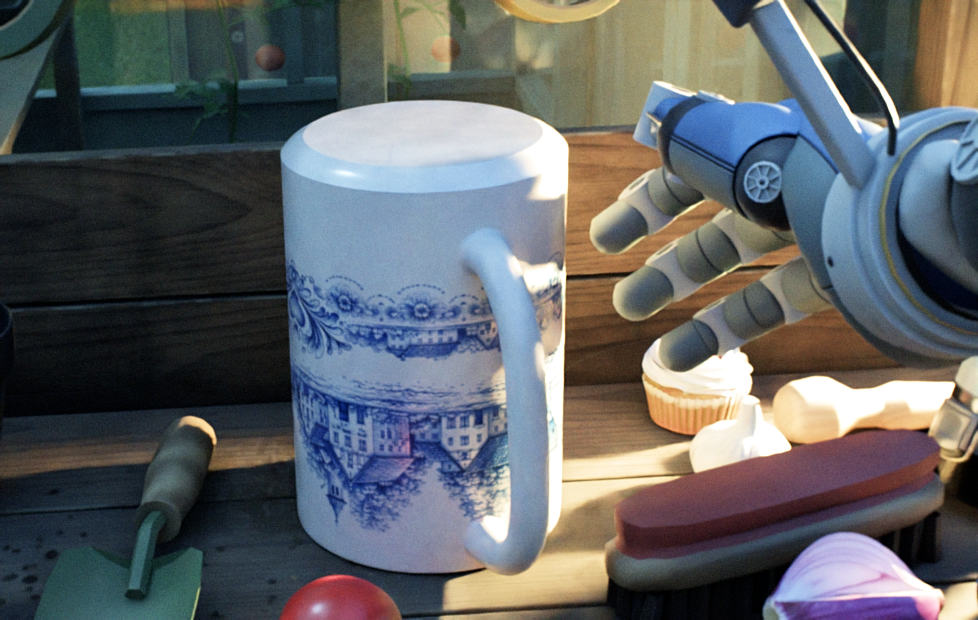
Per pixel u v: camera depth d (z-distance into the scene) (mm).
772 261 1062
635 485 946
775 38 544
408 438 831
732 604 812
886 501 830
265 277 1044
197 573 805
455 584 852
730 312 832
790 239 789
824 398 965
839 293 593
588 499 933
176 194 1020
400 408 825
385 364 819
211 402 1074
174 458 921
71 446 1017
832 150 566
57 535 913
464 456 835
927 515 856
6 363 907
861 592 756
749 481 809
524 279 776
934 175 534
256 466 984
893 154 567
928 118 573
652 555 787
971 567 852
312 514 888
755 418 906
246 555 887
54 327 1048
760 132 669
